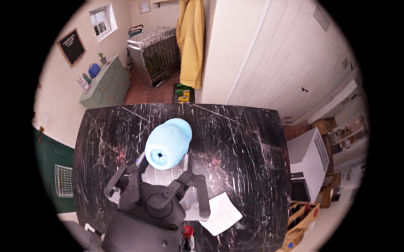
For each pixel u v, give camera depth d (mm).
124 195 81
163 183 484
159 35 1041
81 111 773
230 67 590
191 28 403
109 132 553
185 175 126
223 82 718
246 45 431
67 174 380
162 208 80
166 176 502
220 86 756
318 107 1030
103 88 952
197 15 307
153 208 77
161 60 1410
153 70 1429
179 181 115
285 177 532
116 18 796
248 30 342
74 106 621
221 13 272
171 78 1930
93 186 371
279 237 312
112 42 1079
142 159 144
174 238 50
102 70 915
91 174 403
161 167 142
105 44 915
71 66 386
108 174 441
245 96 885
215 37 400
